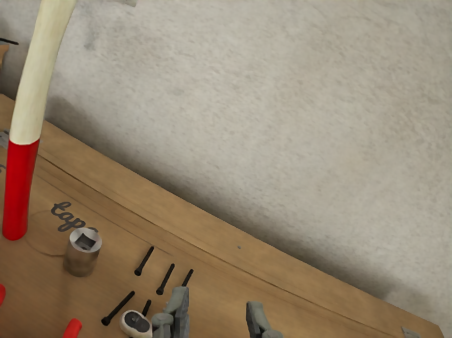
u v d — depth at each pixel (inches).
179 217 17.89
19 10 22.07
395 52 19.17
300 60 20.71
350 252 26.13
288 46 20.46
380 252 25.65
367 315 17.96
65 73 23.84
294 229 26.08
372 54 19.58
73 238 10.51
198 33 21.08
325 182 23.96
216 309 13.06
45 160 15.73
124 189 17.48
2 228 10.07
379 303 19.99
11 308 8.20
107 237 13.56
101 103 24.42
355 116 21.54
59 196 14.06
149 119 24.31
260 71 21.49
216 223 19.29
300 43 20.23
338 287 19.44
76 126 25.65
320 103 21.65
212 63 21.81
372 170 22.90
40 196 13.31
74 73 23.73
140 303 11.38
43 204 13.01
